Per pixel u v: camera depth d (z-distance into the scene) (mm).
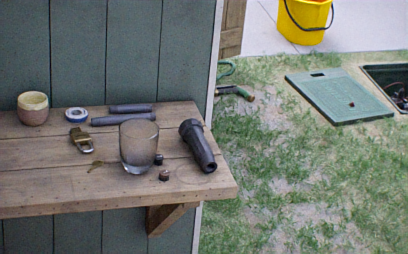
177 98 1992
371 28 4640
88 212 2105
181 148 1807
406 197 3213
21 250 2118
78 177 1680
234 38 3958
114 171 1709
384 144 3581
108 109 1927
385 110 3793
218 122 3603
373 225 3018
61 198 1613
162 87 1964
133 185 1671
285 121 3677
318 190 3236
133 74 1923
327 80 4008
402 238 3013
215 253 2832
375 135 3642
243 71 4043
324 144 3540
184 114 1936
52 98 1901
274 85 3975
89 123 1866
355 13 4813
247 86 3937
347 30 4587
